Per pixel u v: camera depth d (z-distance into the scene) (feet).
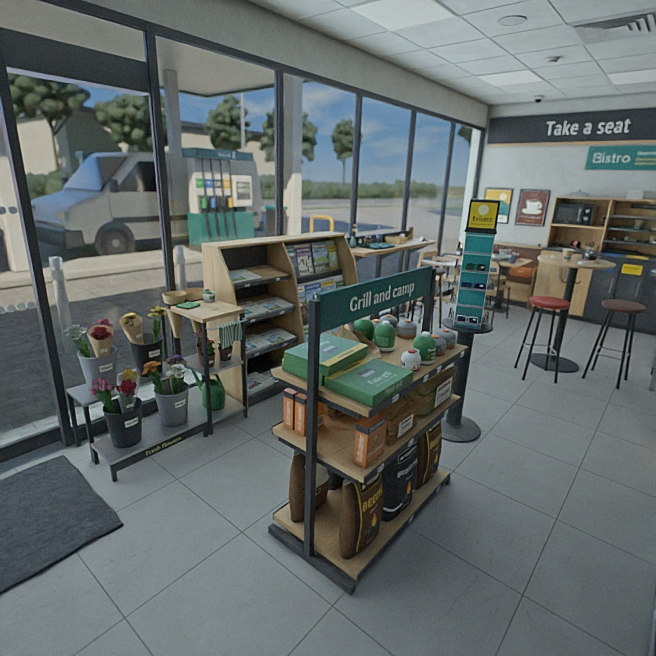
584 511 7.834
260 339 11.356
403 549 6.875
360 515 6.068
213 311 9.336
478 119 20.854
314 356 5.466
